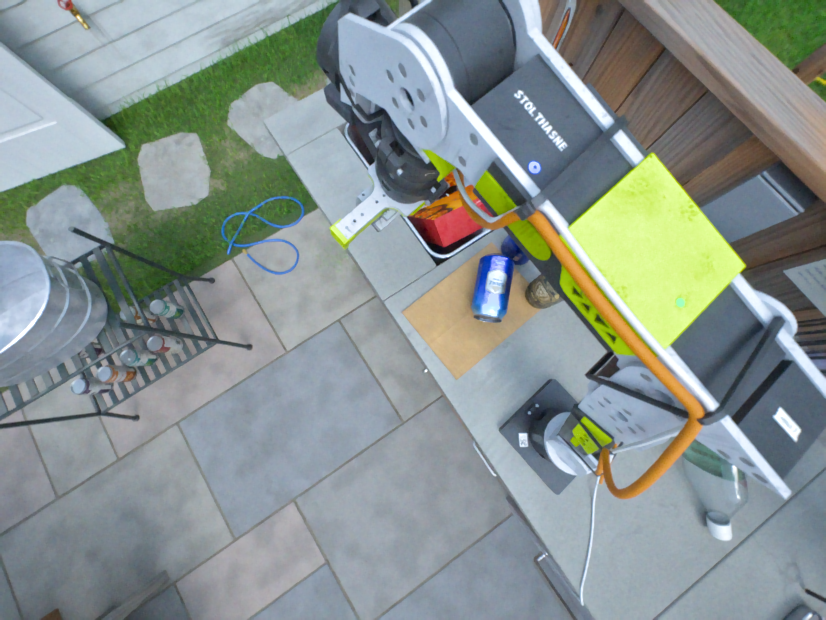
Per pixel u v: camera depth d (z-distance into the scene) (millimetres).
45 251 1615
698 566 526
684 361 151
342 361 1503
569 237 135
